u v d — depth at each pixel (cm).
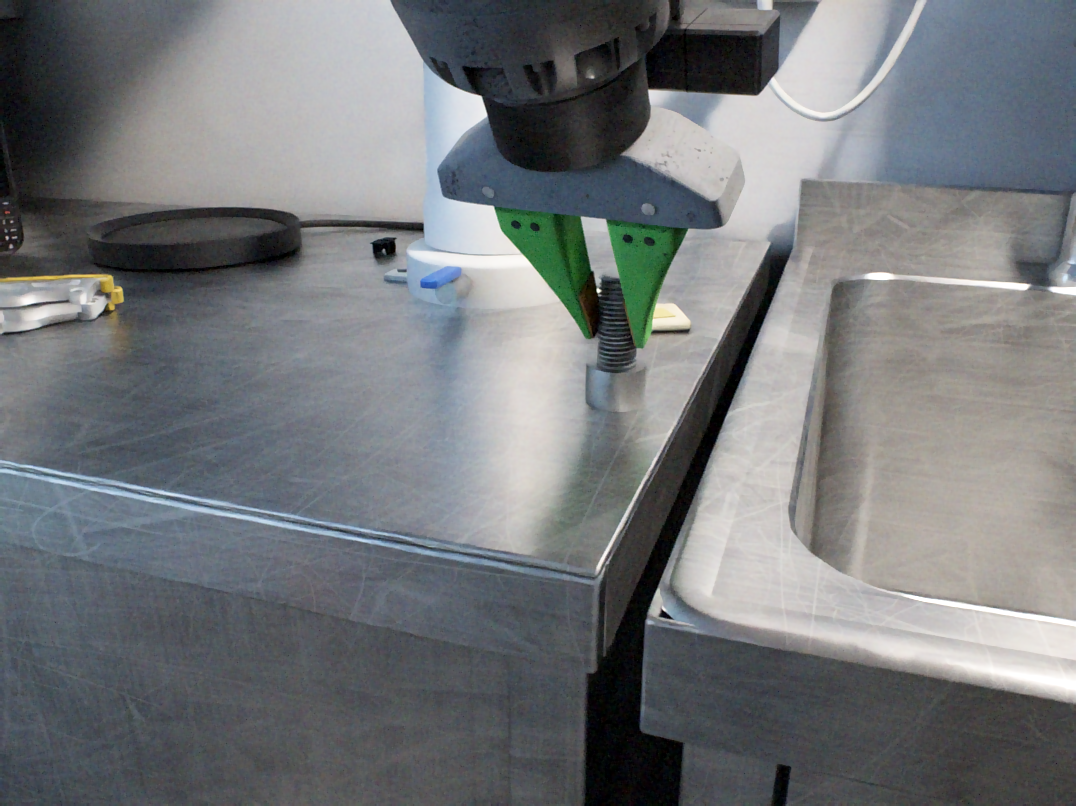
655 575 51.0
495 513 34.4
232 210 87.6
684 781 32.9
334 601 35.1
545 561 31.3
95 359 51.5
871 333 73.3
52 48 104.4
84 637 50.4
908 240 78.3
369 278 69.8
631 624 45.6
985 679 25.4
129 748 52.7
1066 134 74.5
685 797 33.1
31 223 93.0
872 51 77.1
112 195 108.8
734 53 35.4
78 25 102.1
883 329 73.0
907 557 78.2
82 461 38.7
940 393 73.2
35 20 103.8
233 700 48.1
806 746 28.0
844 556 79.6
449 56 28.8
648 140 33.6
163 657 48.7
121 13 99.7
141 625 48.4
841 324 72.2
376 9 90.1
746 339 83.9
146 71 101.3
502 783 43.7
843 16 76.9
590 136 32.2
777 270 86.2
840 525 78.6
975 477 74.3
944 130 77.4
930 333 72.0
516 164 34.1
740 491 36.3
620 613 35.1
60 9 102.2
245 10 94.8
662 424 42.6
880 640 26.8
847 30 77.2
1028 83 74.1
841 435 75.7
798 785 29.4
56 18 102.8
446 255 62.3
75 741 54.3
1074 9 71.3
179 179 104.9
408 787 45.9
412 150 94.1
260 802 50.4
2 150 75.7
